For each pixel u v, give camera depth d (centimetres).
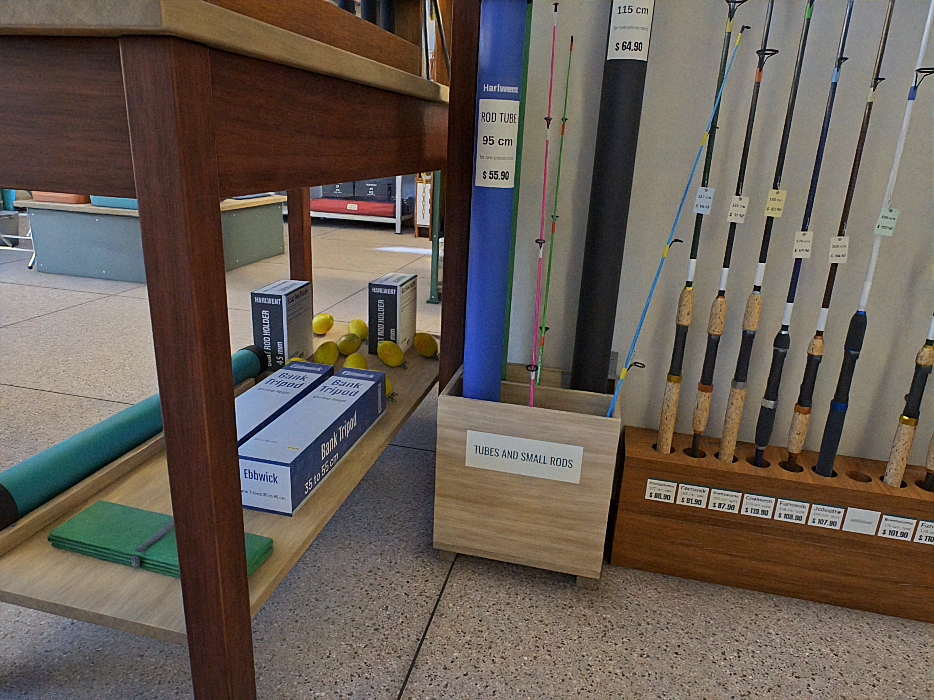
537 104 112.1
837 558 109.7
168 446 60.5
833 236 107.4
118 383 192.9
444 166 132.4
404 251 438.0
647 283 116.9
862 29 97.9
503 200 99.0
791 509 108.9
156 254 54.5
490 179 97.6
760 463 113.1
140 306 275.1
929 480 107.2
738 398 110.2
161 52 49.0
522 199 117.6
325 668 94.0
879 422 114.7
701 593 113.9
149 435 109.3
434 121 121.6
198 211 54.0
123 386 190.8
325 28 73.4
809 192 100.5
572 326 122.6
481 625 103.8
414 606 107.3
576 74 109.2
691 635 103.9
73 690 88.3
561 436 105.1
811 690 94.4
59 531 83.1
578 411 114.3
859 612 111.1
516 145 98.1
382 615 104.9
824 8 98.2
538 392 115.0
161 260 54.6
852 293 109.3
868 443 116.2
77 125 54.2
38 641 96.3
